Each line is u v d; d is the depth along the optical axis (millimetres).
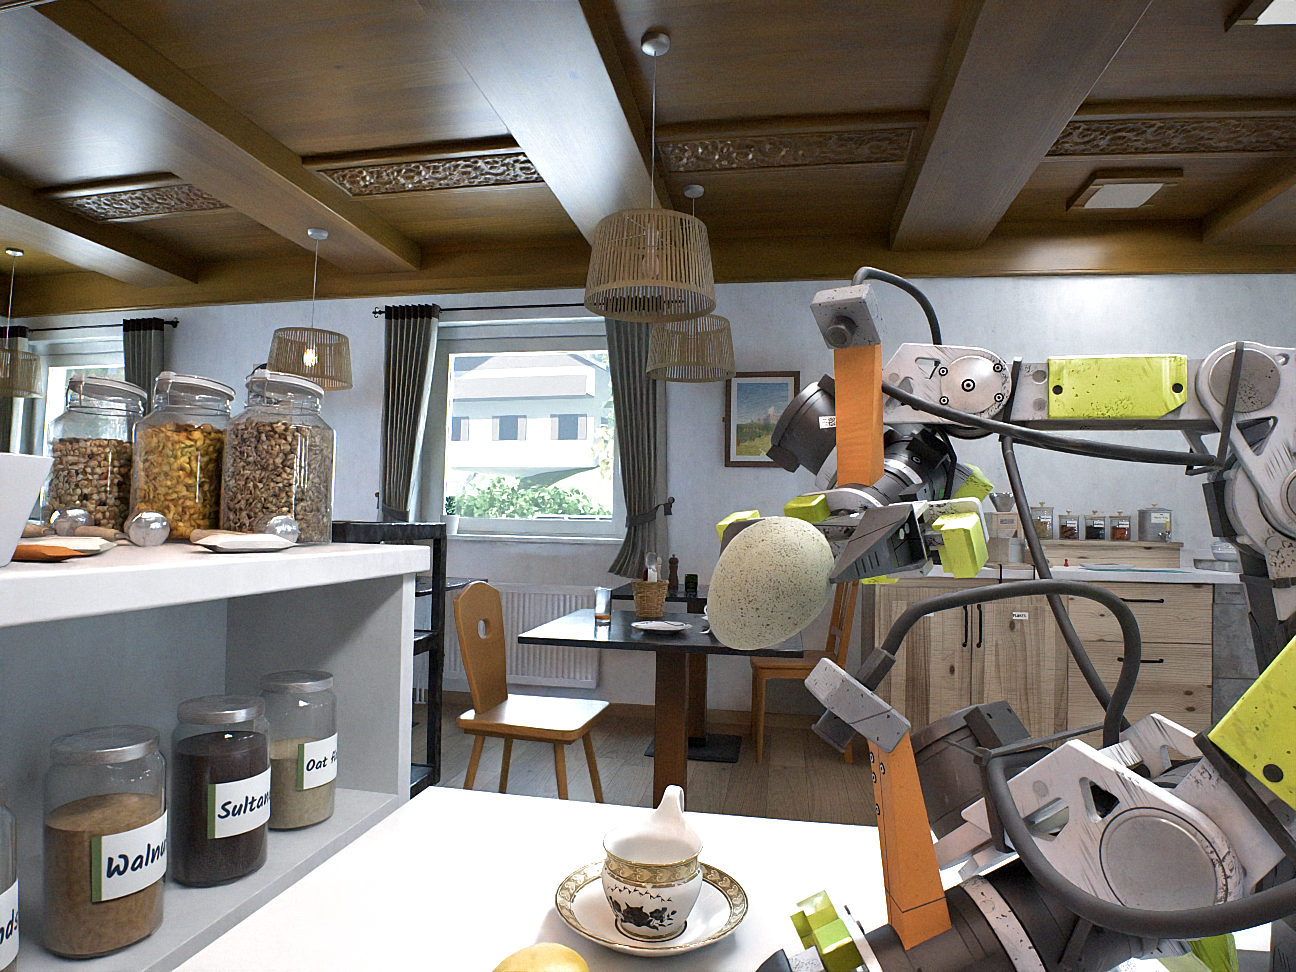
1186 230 3736
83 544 717
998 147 2835
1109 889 266
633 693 4161
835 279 4066
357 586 1172
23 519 577
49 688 898
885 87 2714
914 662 3313
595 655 4105
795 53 2530
